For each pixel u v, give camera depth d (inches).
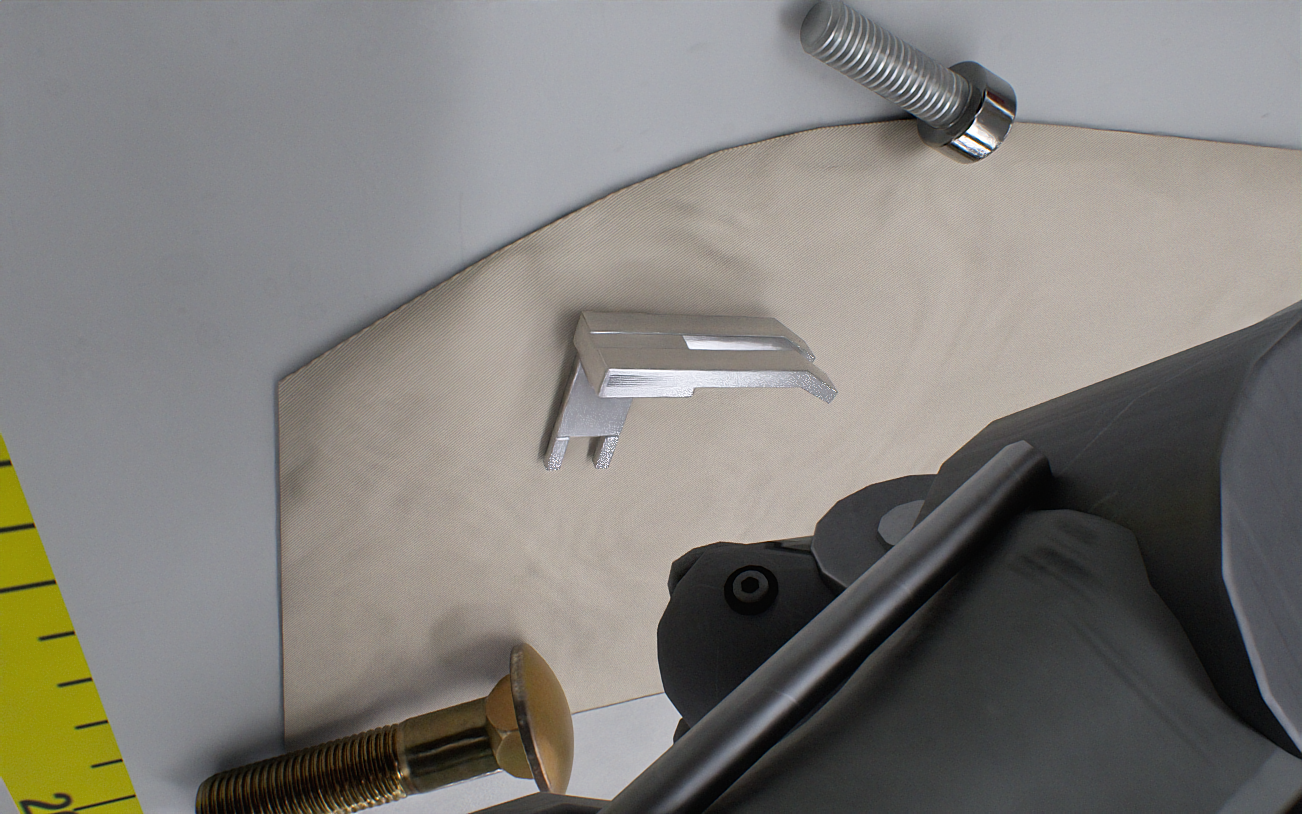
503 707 6.39
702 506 6.45
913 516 2.95
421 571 6.00
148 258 4.30
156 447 4.91
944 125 4.80
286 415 4.98
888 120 5.06
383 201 4.47
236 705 6.31
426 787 6.39
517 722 6.11
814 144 4.95
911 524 2.92
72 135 3.89
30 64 3.69
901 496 3.08
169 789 6.63
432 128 4.33
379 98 4.18
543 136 4.52
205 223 4.28
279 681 6.29
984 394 6.64
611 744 7.94
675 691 2.97
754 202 5.06
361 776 6.34
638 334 5.06
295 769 6.43
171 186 4.13
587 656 7.10
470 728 6.36
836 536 2.97
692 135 4.76
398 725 6.51
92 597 5.38
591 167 4.69
